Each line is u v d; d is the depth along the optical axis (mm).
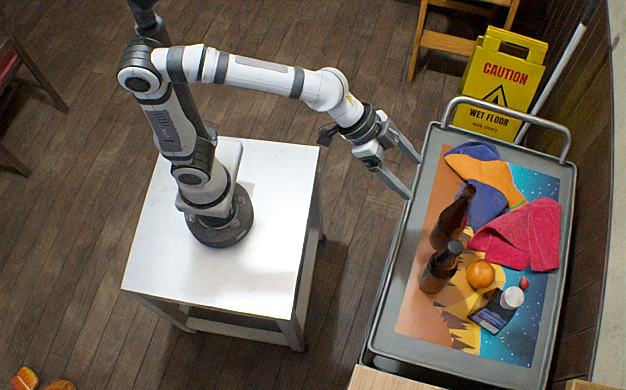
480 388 1240
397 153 2096
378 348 1011
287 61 2327
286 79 720
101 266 1935
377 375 928
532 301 1032
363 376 929
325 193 2032
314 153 1321
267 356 1769
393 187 854
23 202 2075
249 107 2224
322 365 1748
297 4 2489
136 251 1225
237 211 1207
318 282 1880
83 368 1760
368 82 2257
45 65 2418
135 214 2027
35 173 2136
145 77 693
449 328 1020
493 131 1959
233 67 702
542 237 1068
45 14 2597
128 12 2539
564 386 940
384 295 1038
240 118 2201
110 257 1951
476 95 1858
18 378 1698
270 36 2400
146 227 1252
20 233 2010
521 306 1029
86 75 2364
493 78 1772
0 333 1819
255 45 2379
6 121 2277
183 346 1793
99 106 2274
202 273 1196
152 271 1201
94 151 2168
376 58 2315
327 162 2091
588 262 1032
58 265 1942
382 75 2271
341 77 748
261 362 1761
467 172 1129
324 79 729
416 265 1082
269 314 1148
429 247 1098
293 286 1174
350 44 2358
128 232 1994
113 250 1963
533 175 1161
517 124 1889
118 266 1933
